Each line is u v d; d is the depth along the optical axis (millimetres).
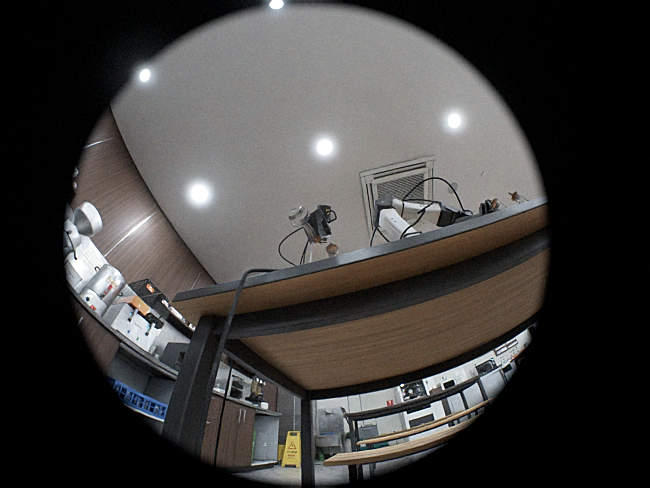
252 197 2082
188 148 1711
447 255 242
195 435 161
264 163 1864
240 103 1503
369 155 1828
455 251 238
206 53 1164
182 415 165
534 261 268
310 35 1144
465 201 2116
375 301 251
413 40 1088
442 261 249
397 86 1406
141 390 1112
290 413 3119
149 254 1796
